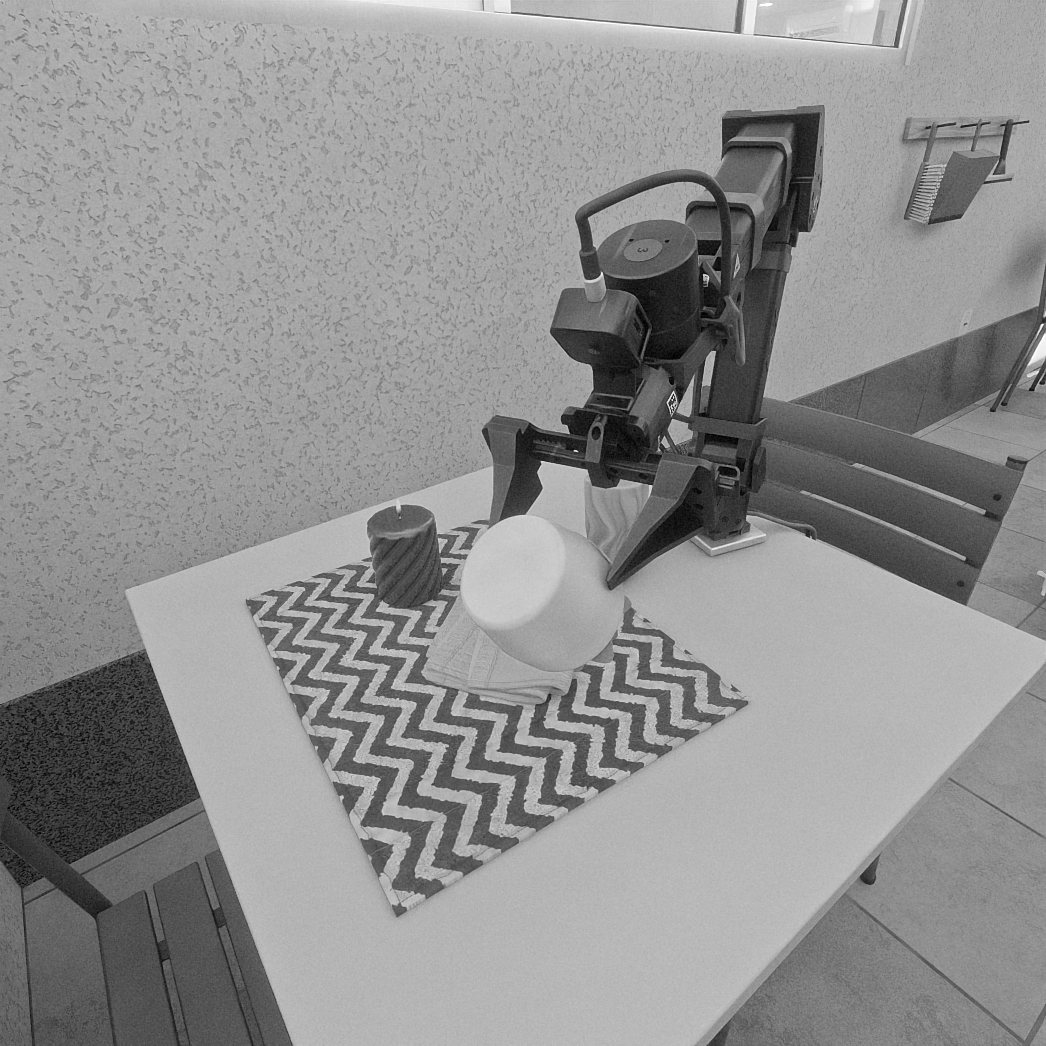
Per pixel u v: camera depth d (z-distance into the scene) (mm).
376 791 501
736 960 393
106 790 1260
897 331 2503
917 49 1906
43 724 1141
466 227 1271
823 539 1002
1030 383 3475
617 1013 371
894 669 602
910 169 2127
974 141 2153
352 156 1098
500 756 526
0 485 980
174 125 939
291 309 1134
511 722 557
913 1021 999
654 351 423
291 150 1040
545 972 391
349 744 542
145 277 989
